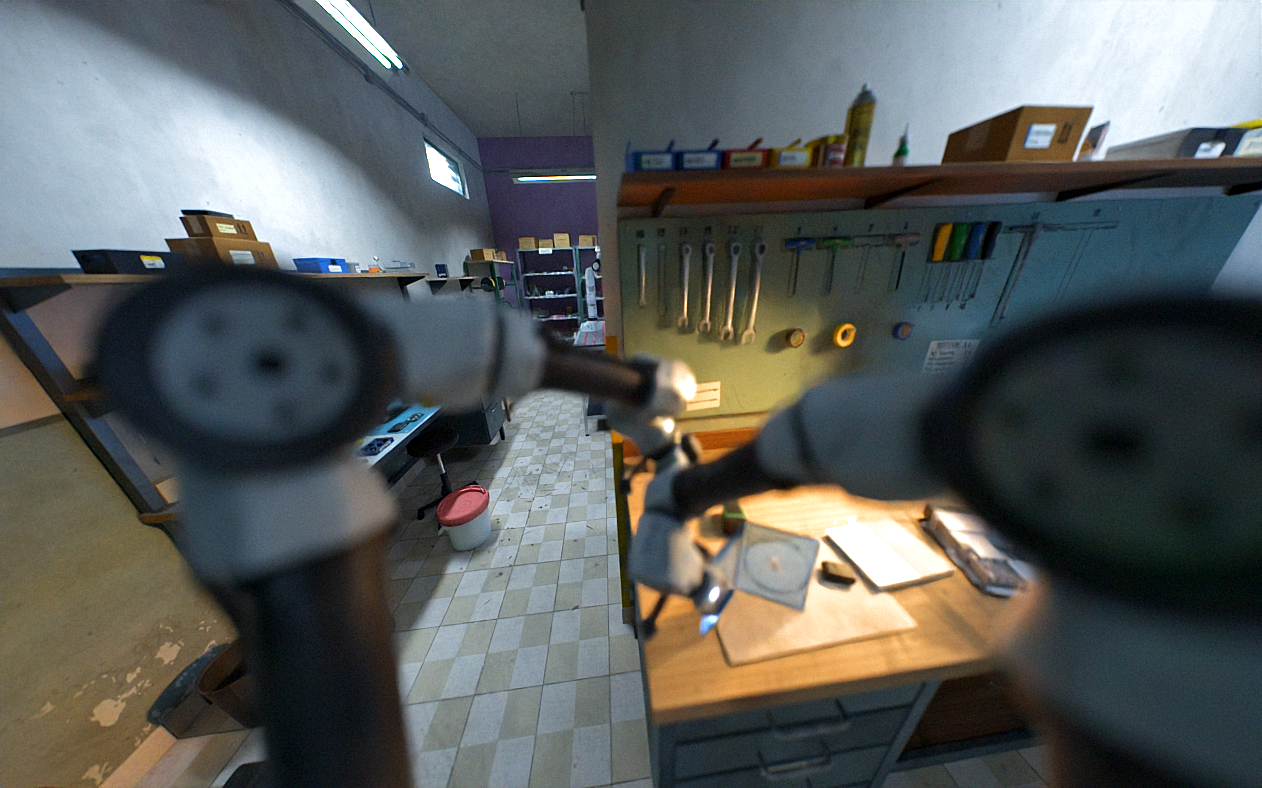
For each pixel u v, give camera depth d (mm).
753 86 800
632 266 910
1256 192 1036
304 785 174
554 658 1384
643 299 930
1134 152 845
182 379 139
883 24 781
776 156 682
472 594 1682
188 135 1341
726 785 688
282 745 172
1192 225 1035
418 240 2995
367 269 2319
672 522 389
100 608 1038
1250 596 89
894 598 624
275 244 1672
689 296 957
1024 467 125
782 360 1067
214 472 148
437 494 2482
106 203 1105
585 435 3269
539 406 4049
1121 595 107
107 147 1115
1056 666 121
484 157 4745
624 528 1292
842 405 201
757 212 909
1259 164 764
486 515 2017
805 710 602
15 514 902
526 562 1854
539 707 1229
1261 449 88
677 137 824
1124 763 111
